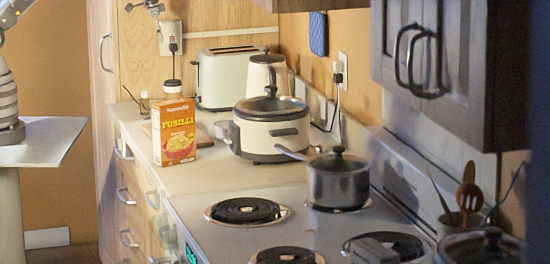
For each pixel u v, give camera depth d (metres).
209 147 4.248
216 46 4.843
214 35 4.816
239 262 3.330
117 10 4.709
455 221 3.177
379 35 2.964
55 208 5.960
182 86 4.845
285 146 4.039
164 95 4.632
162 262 3.763
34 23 5.721
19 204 4.520
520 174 3.104
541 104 1.103
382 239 3.429
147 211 4.379
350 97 4.210
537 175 1.122
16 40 5.718
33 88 5.793
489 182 3.252
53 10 5.730
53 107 5.840
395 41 2.755
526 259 1.155
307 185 3.724
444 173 3.492
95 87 5.240
